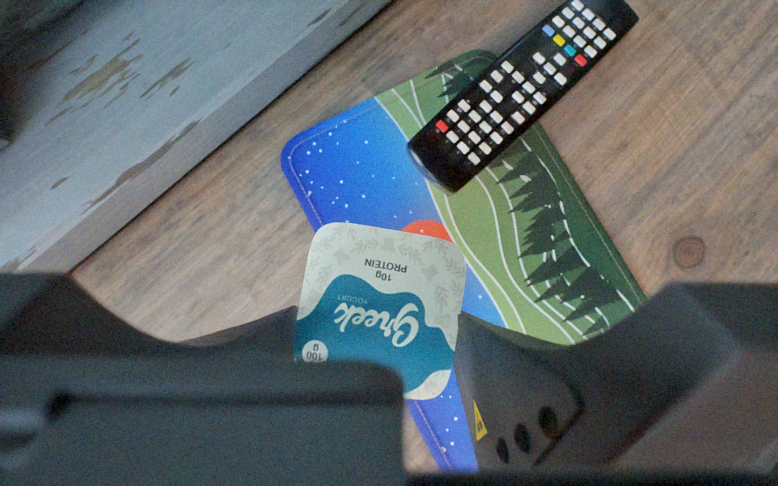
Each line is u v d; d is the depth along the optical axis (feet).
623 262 0.774
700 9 0.879
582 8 0.778
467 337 0.399
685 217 0.806
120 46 0.636
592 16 0.771
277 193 0.765
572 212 0.783
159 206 0.748
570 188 0.790
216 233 0.747
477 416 0.367
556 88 0.744
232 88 0.643
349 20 0.737
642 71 0.849
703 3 0.882
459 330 0.431
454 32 0.836
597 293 0.762
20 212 0.589
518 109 0.737
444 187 0.727
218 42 0.646
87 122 0.615
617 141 0.822
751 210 0.817
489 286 0.752
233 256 0.743
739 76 0.861
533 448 0.250
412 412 0.711
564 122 0.821
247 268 0.741
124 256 0.731
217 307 0.728
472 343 0.381
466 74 0.813
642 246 0.792
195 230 0.745
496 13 0.849
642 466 0.178
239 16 0.655
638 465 0.177
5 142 0.590
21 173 0.598
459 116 0.736
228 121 0.696
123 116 0.619
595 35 0.768
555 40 0.761
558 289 0.759
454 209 0.770
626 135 0.825
